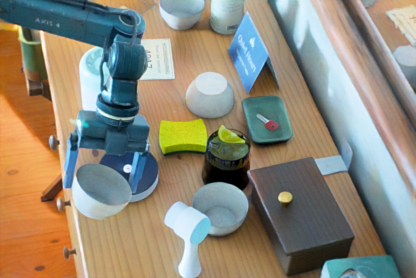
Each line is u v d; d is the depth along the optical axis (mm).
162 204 1538
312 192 1474
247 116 1682
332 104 1698
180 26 1853
